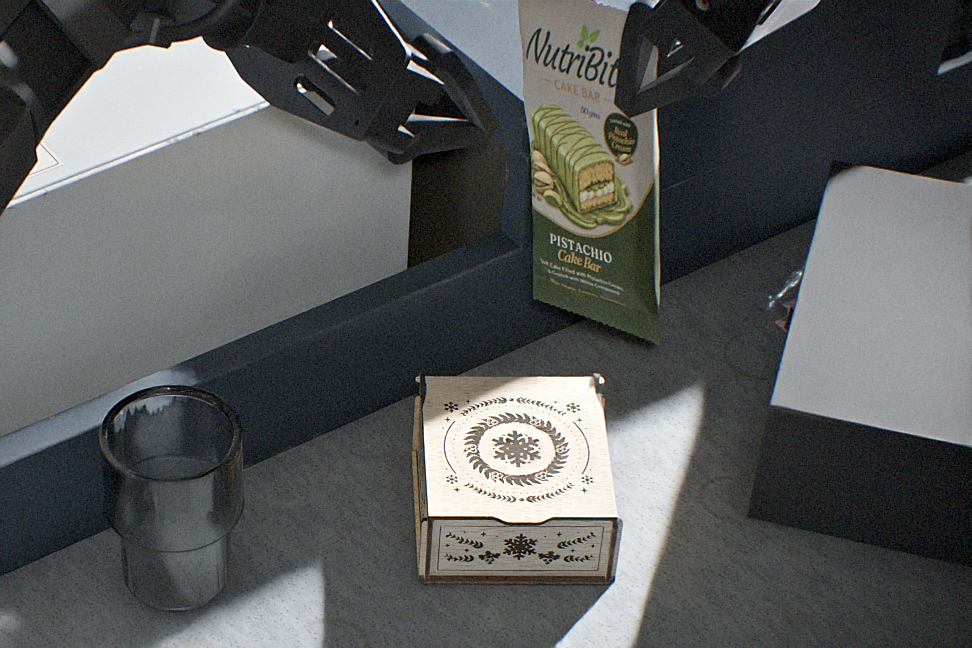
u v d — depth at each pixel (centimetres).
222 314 143.5
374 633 133.9
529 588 136.6
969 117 166.2
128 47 94.8
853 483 136.4
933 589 136.8
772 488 138.6
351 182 143.0
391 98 93.4
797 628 134.4
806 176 159.2
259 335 140.1
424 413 139.6
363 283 149.3
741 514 141.2
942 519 136.0
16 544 136.3
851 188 149.6
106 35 87.9
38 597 135.8
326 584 136.7
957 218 147.4
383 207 146.1
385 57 93.7
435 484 135.2
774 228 160.8
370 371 145.2
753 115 151.8
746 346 152.6
